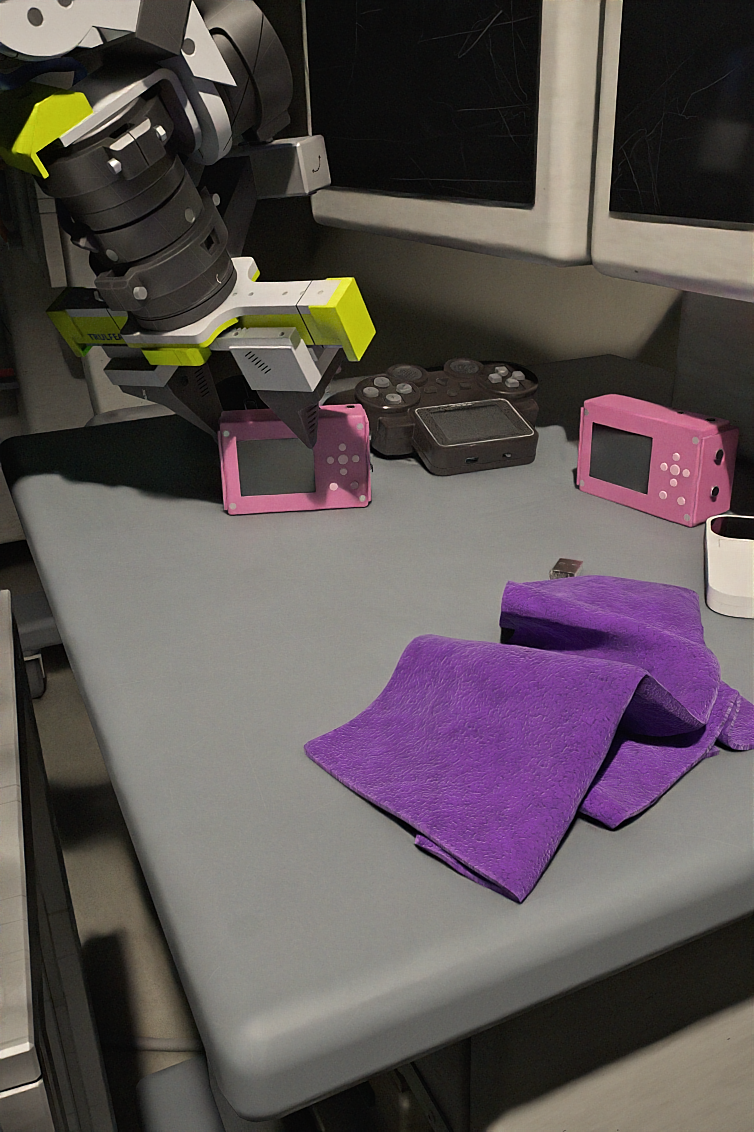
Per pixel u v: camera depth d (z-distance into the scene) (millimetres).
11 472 662
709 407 629
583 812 304
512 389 662
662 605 425
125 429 735
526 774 301
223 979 255
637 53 457
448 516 551
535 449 627
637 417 533
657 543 507
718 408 622
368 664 401
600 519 540
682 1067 397
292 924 270
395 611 444
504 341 1508
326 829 306
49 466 657
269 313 460
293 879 286
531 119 541
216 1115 983
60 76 1507
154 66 416
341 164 782
